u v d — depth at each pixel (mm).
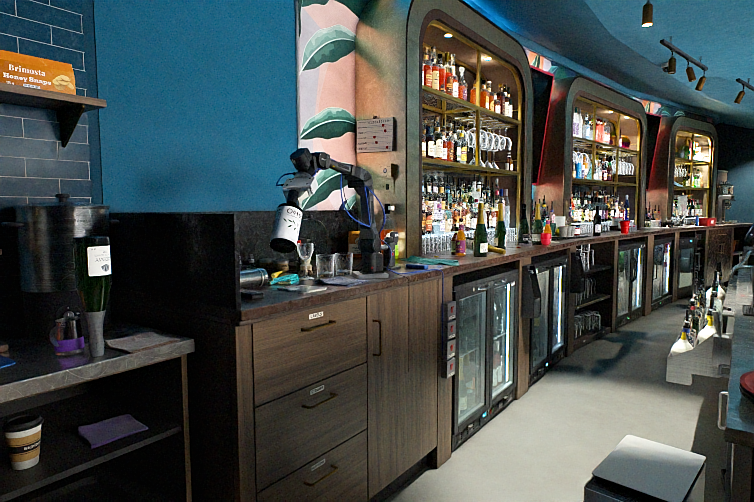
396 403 2184
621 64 5221
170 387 1583
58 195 1553
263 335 1553
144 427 1536
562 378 3842
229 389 1501
